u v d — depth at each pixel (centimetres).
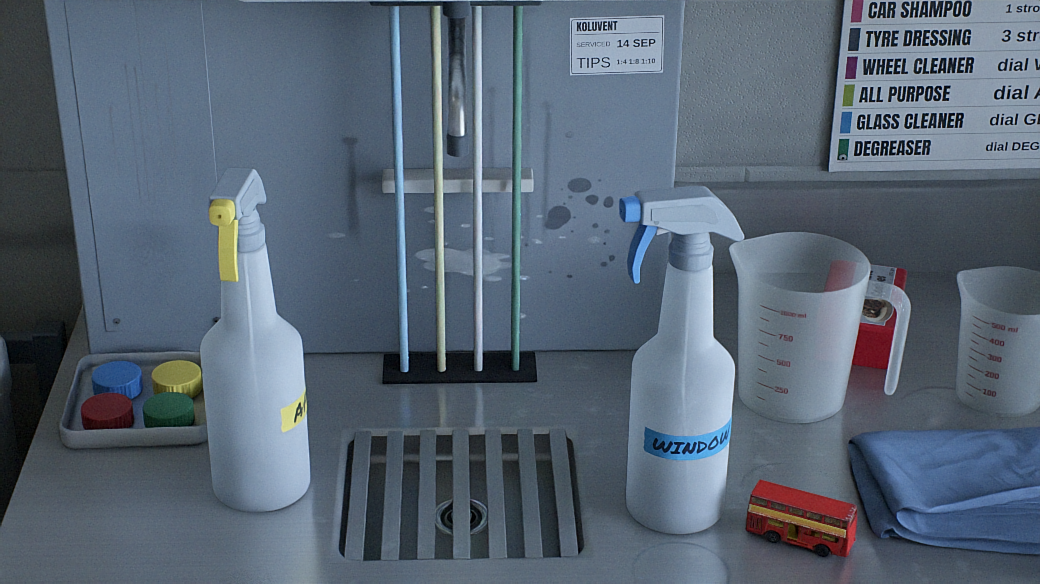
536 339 173.2
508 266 169.1
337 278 169.0
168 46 156.7
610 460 157.8
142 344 171.9
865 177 186.1
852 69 179.2
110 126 160.3
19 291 189.2
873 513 149.1
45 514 150.1
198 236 166.2
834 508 144.5
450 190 162.0
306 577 142.9
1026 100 181.6
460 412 164.5
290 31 156.5
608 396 167.1
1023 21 177.3
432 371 170.0
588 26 157.3
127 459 157.3
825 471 156.7
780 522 146.8
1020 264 189.5
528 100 160.6
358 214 165.7
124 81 158.2
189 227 165.7
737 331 178.0
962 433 158.3
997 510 149.7
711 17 176.6
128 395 164.8
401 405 165.4
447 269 169.0
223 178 138.0
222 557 145.1
